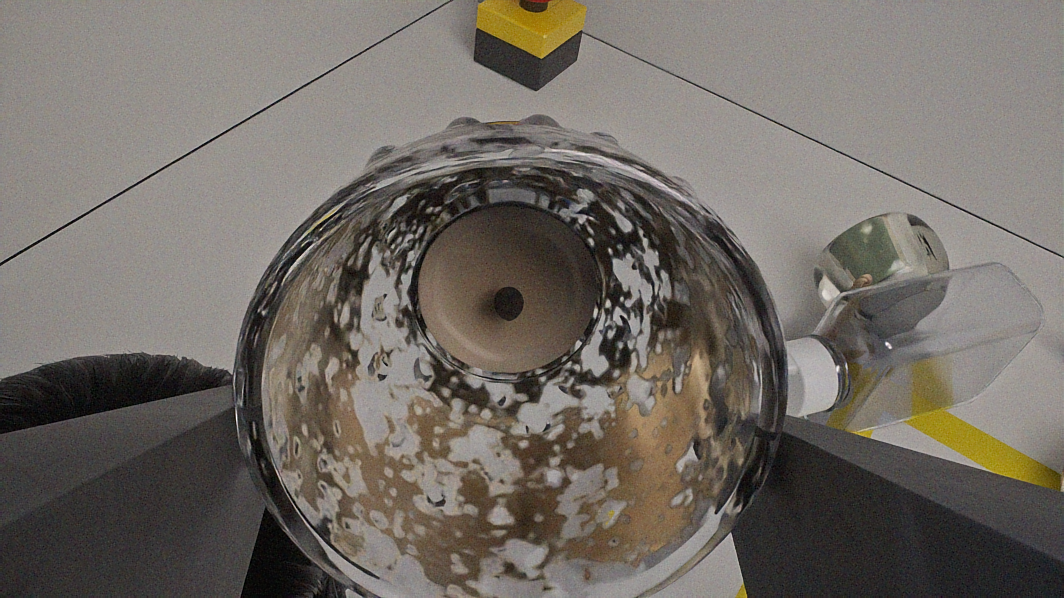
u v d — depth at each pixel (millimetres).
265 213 559
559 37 678
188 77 553
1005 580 70
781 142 695
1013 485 91
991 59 588
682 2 696
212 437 104
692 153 668
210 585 106
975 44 588
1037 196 628
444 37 732
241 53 583
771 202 640
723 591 424
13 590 58
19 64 448
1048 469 504
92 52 482
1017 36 570
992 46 583
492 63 702
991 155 629
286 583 277
